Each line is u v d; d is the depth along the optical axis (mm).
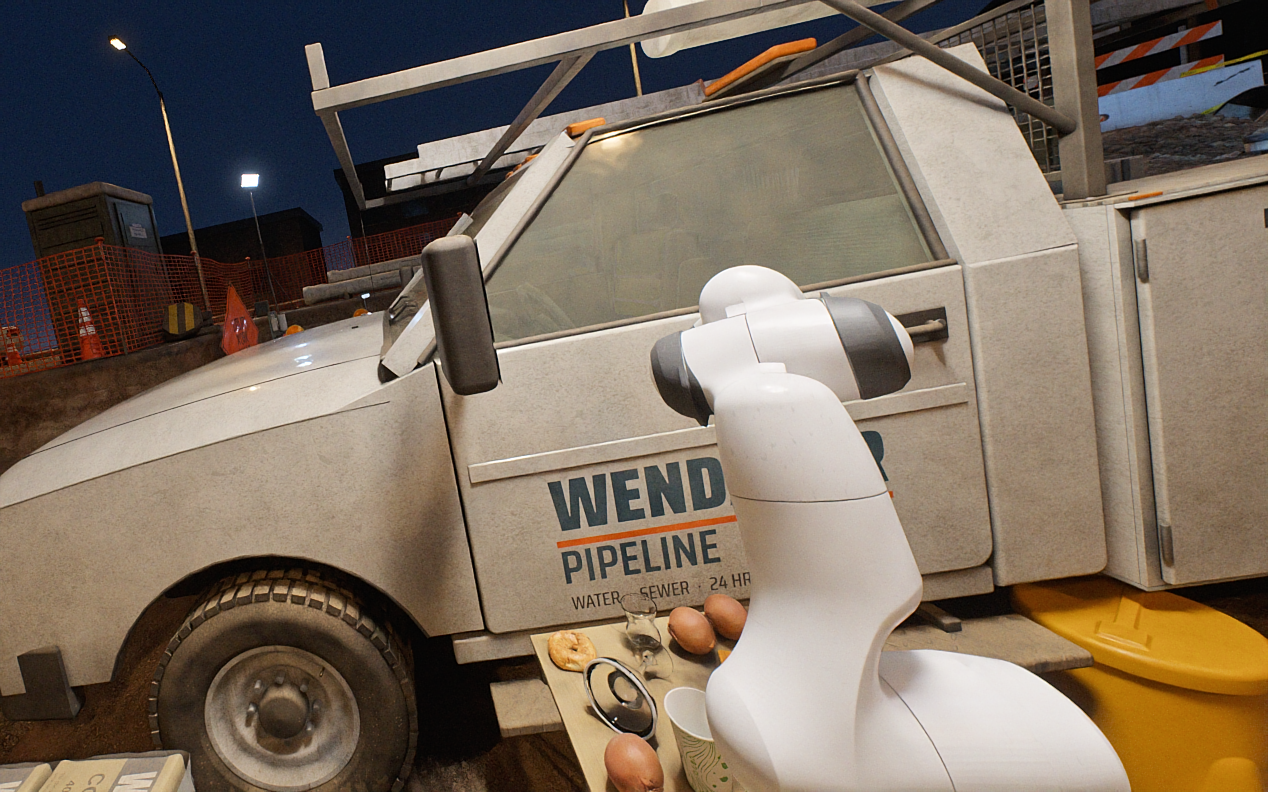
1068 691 1194
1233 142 5220
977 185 1154
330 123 1361
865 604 363
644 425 1200
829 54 1681
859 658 357
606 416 1204
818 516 384
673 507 1211
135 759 1104
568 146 1303
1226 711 1027
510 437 1224
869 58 2341
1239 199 1046
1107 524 1193
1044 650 1126
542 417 1215
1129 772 1126
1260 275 1055
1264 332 1064
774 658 392
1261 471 1088
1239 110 6063
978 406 1156
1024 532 1162
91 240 6075
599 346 1191
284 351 1791
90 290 6143
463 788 1440
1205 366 1077
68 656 1362
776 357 470
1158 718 1079
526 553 1246
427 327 1256
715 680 422
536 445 1221
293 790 1366
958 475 1161
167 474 1298
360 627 1304
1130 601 1197
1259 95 5926
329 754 1381
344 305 8603
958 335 1135
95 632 1350
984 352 1135
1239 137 5260
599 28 1176
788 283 545
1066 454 1141
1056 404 1134
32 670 1368
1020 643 1153
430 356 1249
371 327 1805
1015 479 1153
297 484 1276
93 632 1351
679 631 859
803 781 353
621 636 935
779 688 380
